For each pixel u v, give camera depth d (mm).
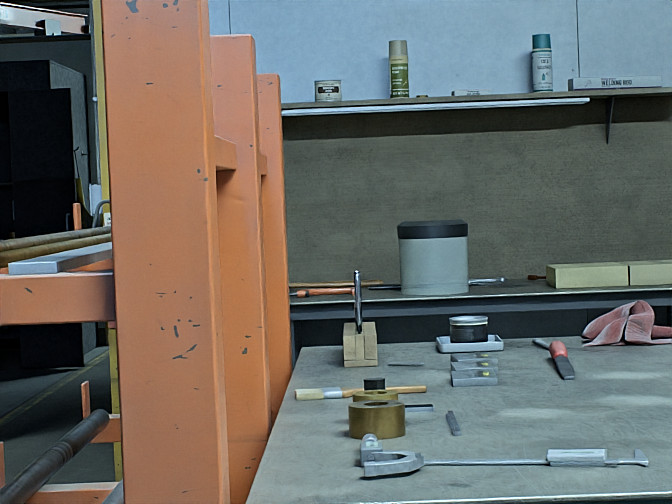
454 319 2774
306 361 2695
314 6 5114
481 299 4466
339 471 1621
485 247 5100
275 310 2872
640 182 5083
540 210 5092
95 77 5187
